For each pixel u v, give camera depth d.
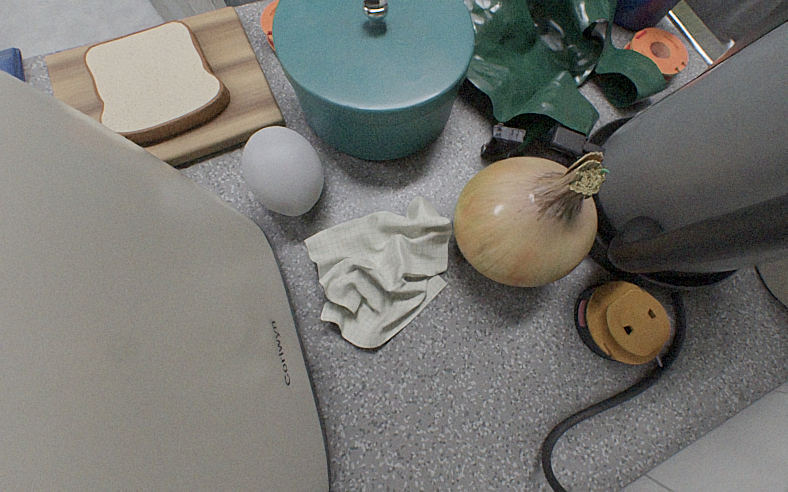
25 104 0.080
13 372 0.057
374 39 0.218
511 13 0.290
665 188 0.193
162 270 0.101
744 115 0.152
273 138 0.205
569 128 0.249
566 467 0.219
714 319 0.256
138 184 0.106
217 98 0.251
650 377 0.235
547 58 0.318
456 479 0.212
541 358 0.238
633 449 0.225
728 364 0.247
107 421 0.068
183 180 0.146
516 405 0.228
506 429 0.223
